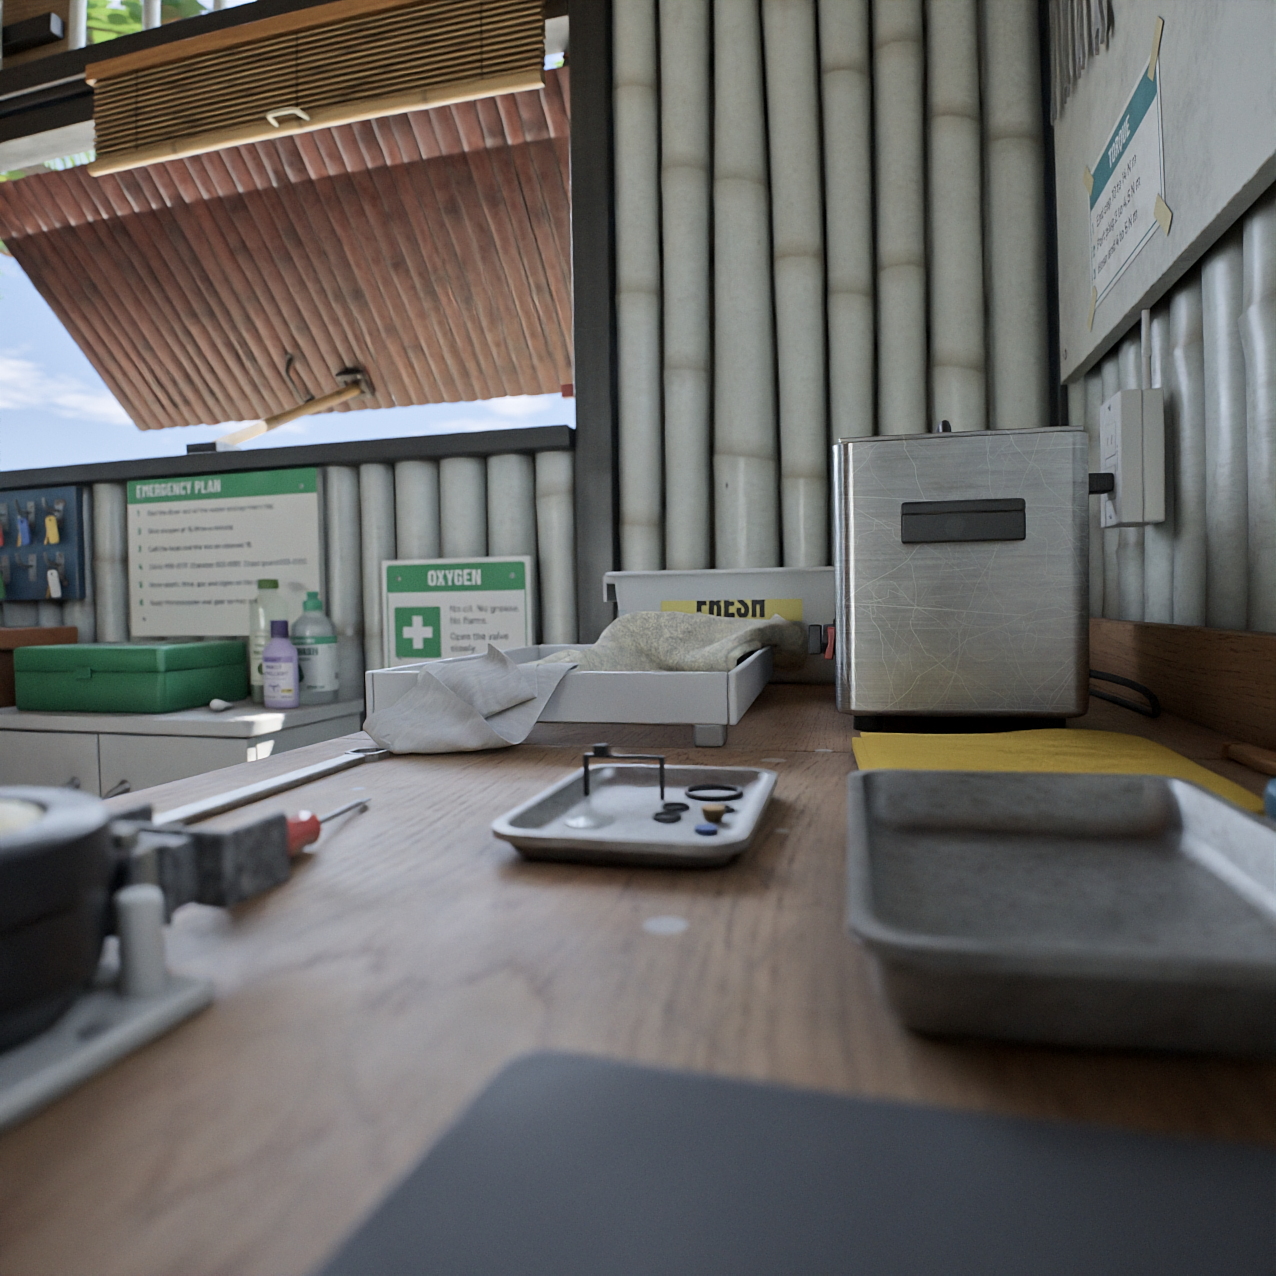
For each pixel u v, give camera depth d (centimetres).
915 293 122.4
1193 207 62.3
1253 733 52.1
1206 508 68.5
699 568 131.9
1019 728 61.7
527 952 23.6
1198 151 60.9
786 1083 16.8
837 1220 12.3
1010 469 57.7
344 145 155.4
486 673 57.3
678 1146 14.2
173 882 22.5
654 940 24.3
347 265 174.6
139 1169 14.2
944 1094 16.3
